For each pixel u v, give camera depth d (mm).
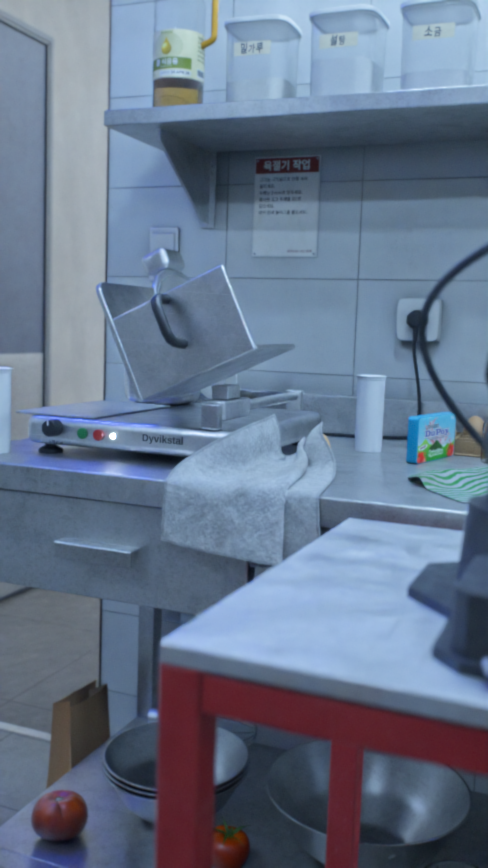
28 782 2084
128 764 1645
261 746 1882
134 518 1250
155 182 1968
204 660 612
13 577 1340
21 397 3423
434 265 1755
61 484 1277
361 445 1557
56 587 1312
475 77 1693
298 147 1828
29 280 3417
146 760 1677
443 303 1755
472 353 1743
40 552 1317
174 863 637
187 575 1227
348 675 574
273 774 1530
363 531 988
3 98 3193
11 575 1341
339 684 574
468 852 1523
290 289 1873
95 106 3738
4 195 3239
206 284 1246
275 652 611
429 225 1752
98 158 3790
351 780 1052
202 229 1936
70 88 3559
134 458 1396
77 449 1472
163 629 2067
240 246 1906
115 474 1244
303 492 1140
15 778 2100
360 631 659
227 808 1635
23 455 1388
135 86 1965
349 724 575
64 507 1293
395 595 752
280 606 712
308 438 1350
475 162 1708
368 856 1337
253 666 597
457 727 547
